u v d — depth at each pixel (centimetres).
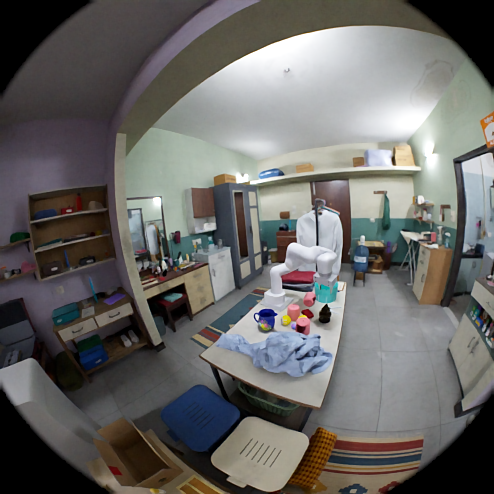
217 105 170.5
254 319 101.8
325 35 53.9
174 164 231.2
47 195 81.2
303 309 105.9
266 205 459.2
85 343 104.0
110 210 135.0
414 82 63.3
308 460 31.1
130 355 132.4
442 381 37.3
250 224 323.7
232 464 23.8
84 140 110.7
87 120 104.8
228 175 283.0
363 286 246.3
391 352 102.4
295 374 52.4
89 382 74.0
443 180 122.2
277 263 436.7
